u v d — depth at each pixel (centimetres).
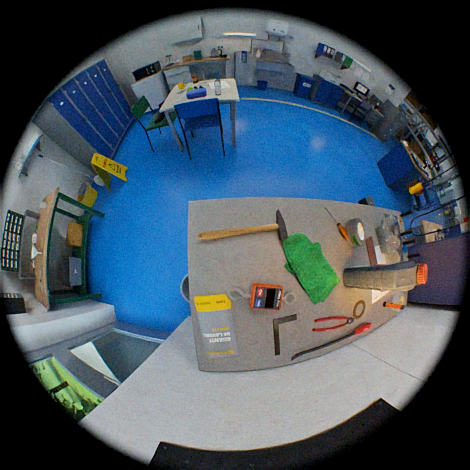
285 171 157.1
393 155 116.4
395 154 110.5
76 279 109.0
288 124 173.7
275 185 153.8
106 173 141.0
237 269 51.1
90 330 82.4
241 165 158.0
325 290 48.4
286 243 50.4
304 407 21.3
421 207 127.5
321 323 47.3
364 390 15.8
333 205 55.0
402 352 18.5
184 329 97.6
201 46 82.2
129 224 147.6
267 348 46.1
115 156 167.9
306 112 184.0
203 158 160.2
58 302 62.4
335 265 50.9
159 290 136.3
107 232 146.4
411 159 76.7
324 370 37.3
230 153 161.2
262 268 51.1
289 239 49.6
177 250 142.7
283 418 19.0
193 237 52.8
